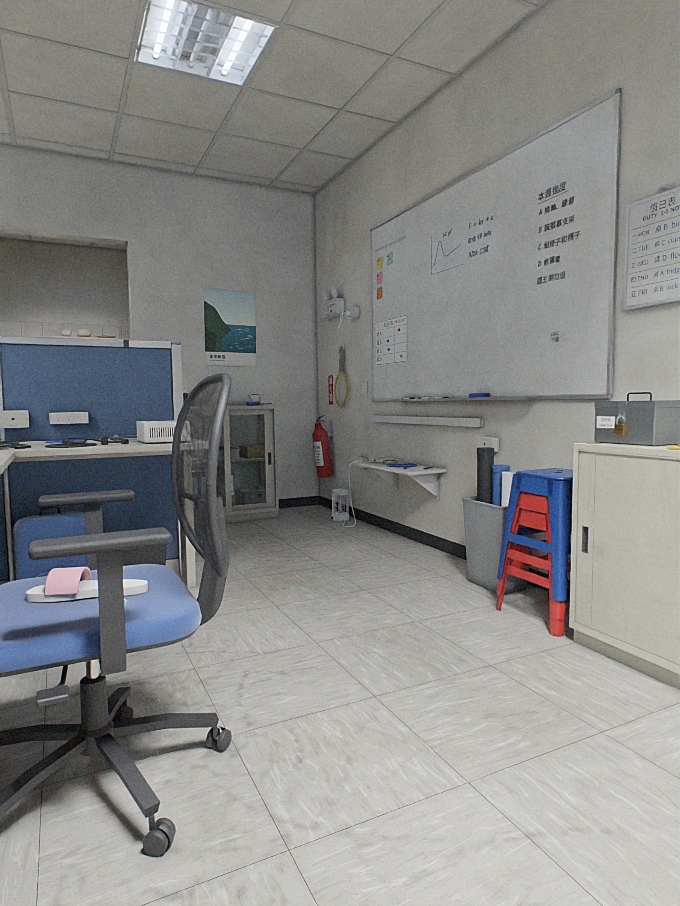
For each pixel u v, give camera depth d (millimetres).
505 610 2472
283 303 4822
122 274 6571
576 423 2519
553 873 1095
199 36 2834
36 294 6206
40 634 1107
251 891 1063
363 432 4291
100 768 1428
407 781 1366
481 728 1583
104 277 6490
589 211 2391
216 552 1246
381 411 4037
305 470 5021
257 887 1072
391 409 3914
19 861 1139
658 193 2130
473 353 3099
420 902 1035
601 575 1998
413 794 1320
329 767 1422
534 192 2655
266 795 1323
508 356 2860
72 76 3094
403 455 3806
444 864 1120
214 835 1202
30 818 1258
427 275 3442
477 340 3064
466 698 1744
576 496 2072
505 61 2796
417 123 3478
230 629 2299
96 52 2879
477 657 2022
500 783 1355
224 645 2147
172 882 1085
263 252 4714
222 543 1456
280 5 2560
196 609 1257
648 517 1826
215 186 4506
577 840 1177
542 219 2620
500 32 2766
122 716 1603
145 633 1163
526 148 2686
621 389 2310
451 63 3015
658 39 2101
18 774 1408
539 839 1181
